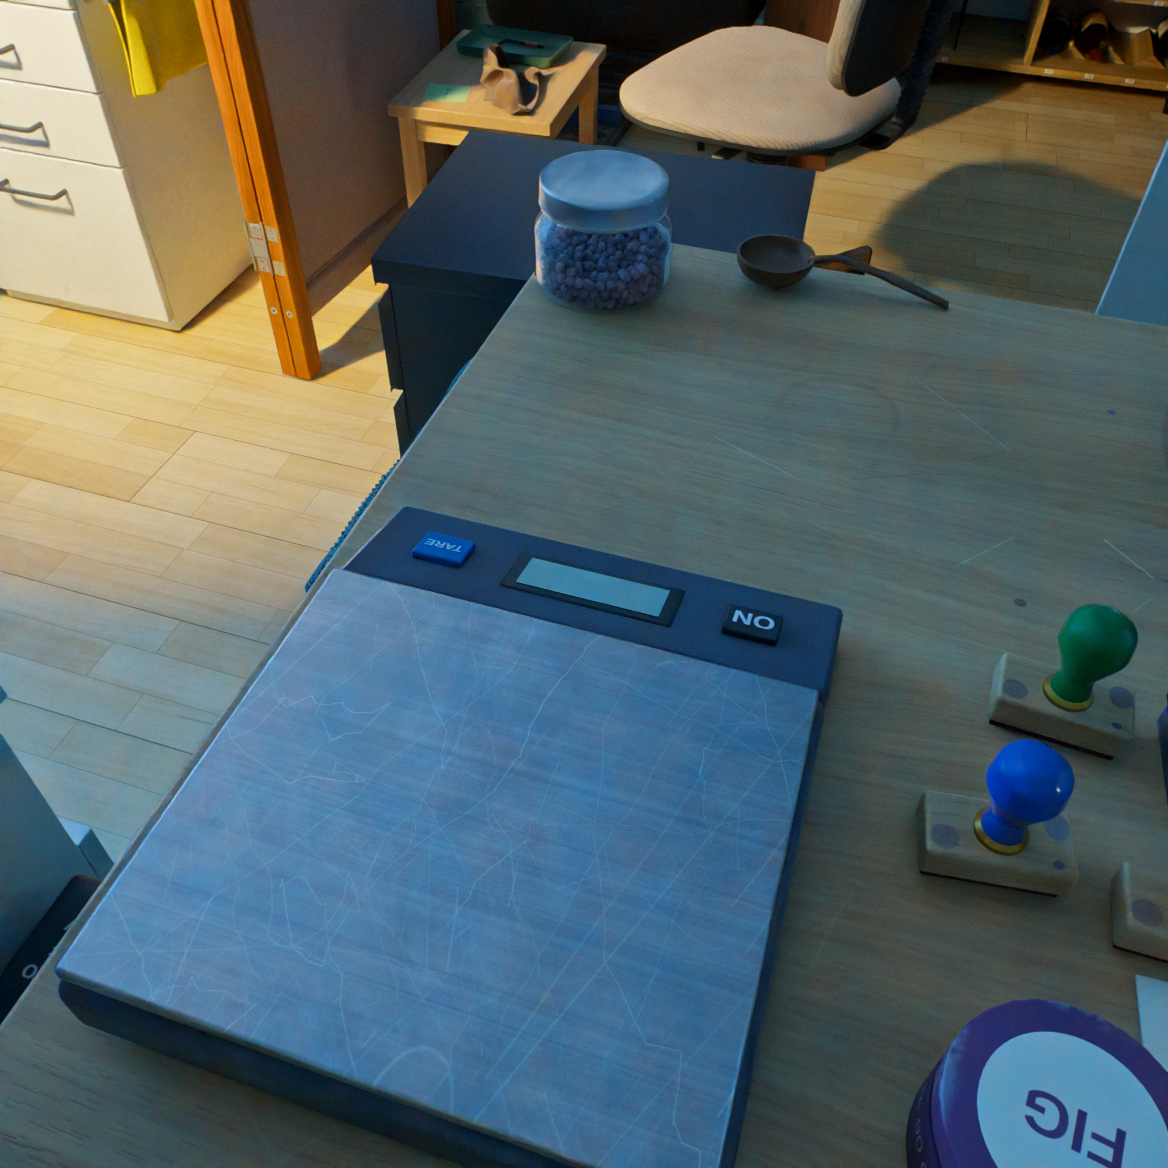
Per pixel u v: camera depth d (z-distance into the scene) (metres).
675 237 1.272
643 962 0.295
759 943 0.299
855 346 0.589
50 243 1.999
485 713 0.356
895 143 2.784
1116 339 0.598
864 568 0.464
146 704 1.445
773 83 1.703
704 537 0.477
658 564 0.464
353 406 1.932
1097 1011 0.327
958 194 2.578
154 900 0.306
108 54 1.734
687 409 0.545
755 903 0.308
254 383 1.979
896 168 2.676
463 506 0.489
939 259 2.349
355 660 0.371
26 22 1.678
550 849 0.320
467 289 1.223
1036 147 2.779
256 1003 0.285
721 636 0.401
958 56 2.989
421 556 0.428
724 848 0.321
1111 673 0.365
